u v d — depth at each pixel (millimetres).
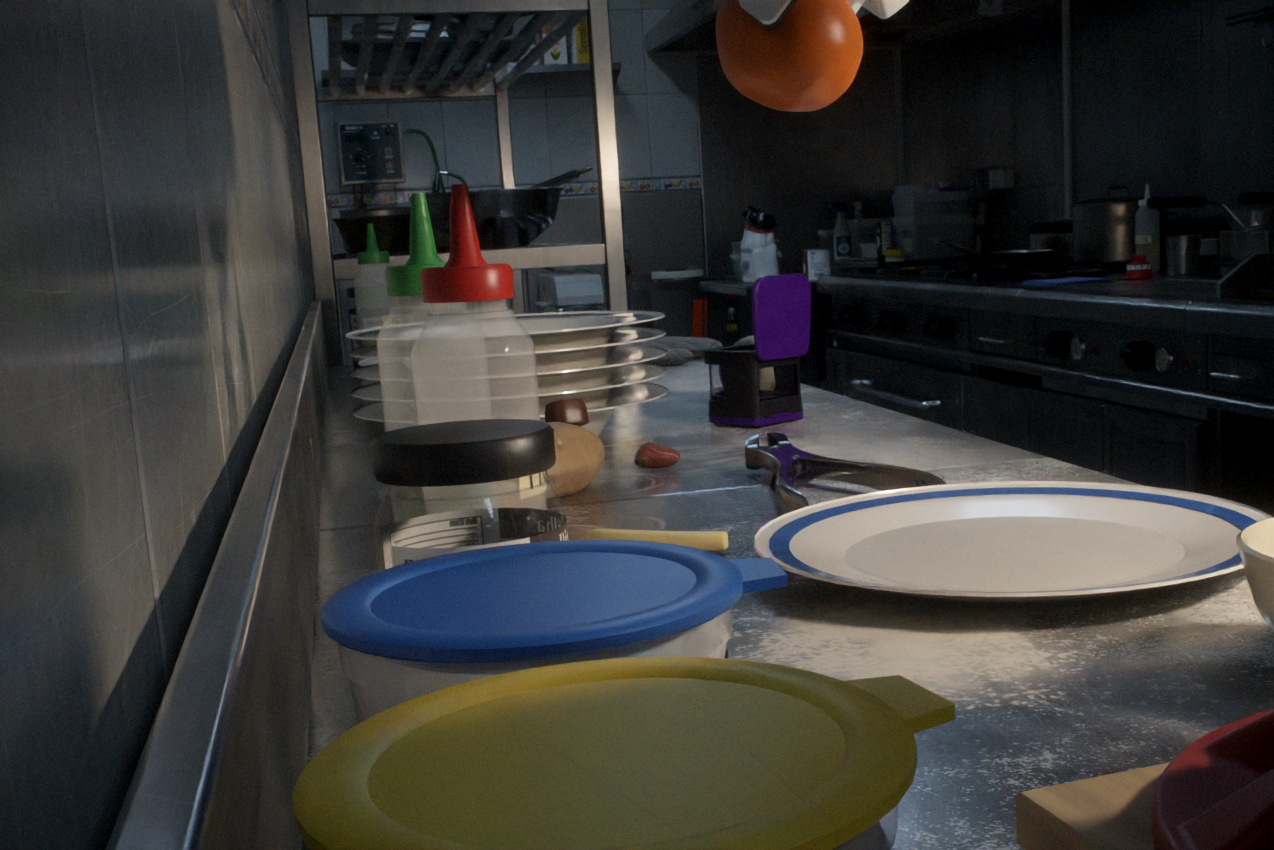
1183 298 3156
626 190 7466
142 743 338
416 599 433
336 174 7097
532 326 1349
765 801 268
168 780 237
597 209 7443
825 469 992
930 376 4552
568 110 7332
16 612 231
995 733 523
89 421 311
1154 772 429
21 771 224
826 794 266
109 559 319
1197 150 4841
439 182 7100
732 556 822
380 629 396
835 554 778
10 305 248
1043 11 6142
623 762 292
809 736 301
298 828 273
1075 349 3684
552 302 6904
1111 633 636
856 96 7700
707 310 6752
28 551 243
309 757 537
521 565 470
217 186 735
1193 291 3353
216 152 751
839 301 5398
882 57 7704
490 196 2417
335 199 7113
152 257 446
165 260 479
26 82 280
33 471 253
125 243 390
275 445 630
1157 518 813
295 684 501
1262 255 3109
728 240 7641
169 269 488
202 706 275
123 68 422
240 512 475
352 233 2808
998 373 4336
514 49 2892
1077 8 5509
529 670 351
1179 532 783
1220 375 3019
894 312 4840
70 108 326
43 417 265
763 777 280
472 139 7235
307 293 2594
